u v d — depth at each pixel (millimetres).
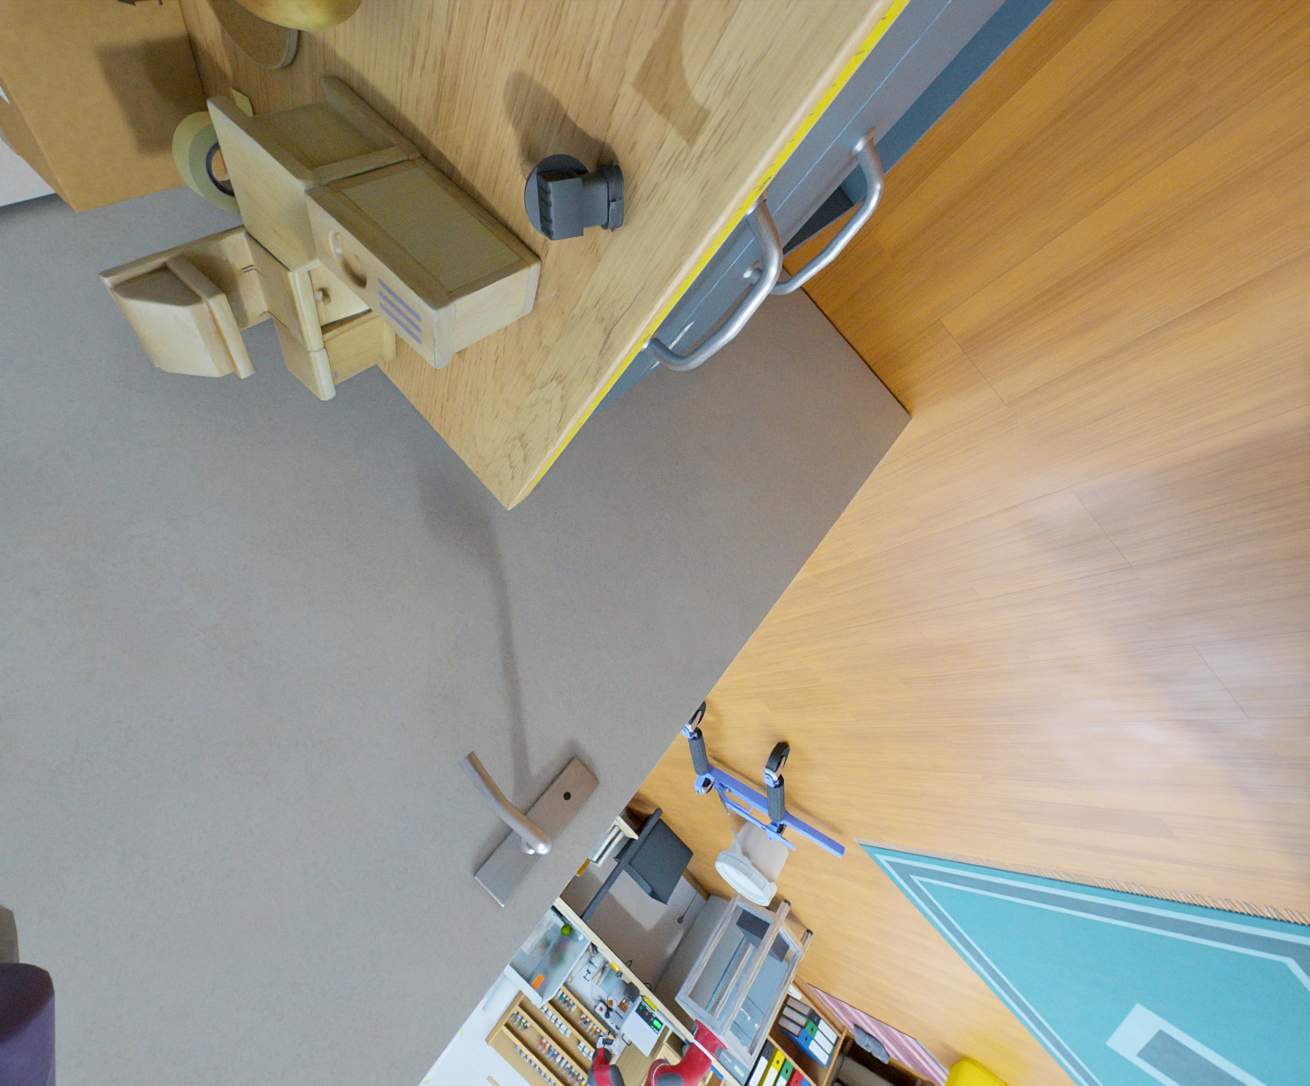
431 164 304
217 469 568
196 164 371
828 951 3485
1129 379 862
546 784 605
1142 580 1027
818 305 1090
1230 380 793
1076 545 1062
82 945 429
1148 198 736
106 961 432
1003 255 866
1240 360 774
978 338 955
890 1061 4153
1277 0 593
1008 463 1049
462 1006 515
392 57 279
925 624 1409
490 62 247
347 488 615
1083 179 762
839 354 1067
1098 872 1564
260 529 568
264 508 575
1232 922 1371
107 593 501
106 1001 425
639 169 234
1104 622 1119
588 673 664
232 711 512
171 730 490
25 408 518
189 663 510
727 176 214
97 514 516
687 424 851
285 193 281
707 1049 3066
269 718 522
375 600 592
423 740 569
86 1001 421
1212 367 796
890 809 2038
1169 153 702
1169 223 738
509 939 546
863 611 1516
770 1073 3990
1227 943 1422
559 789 604
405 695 575
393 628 590
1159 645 1079
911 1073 3996
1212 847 1282
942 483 1154
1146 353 831
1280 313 725
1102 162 742
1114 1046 2060
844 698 1805
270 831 497
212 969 454
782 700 2045
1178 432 864
